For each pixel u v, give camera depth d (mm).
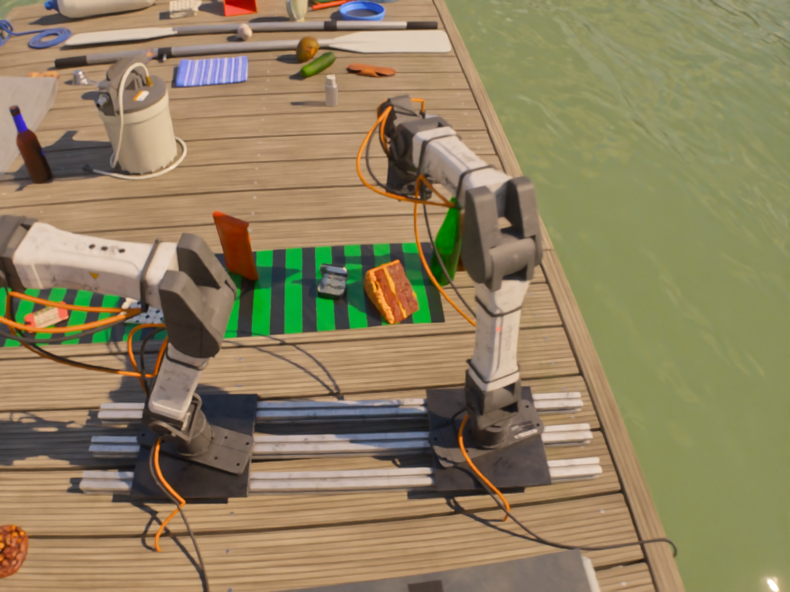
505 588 659
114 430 998
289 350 1142
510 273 764
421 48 2054
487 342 837
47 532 861
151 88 1406
